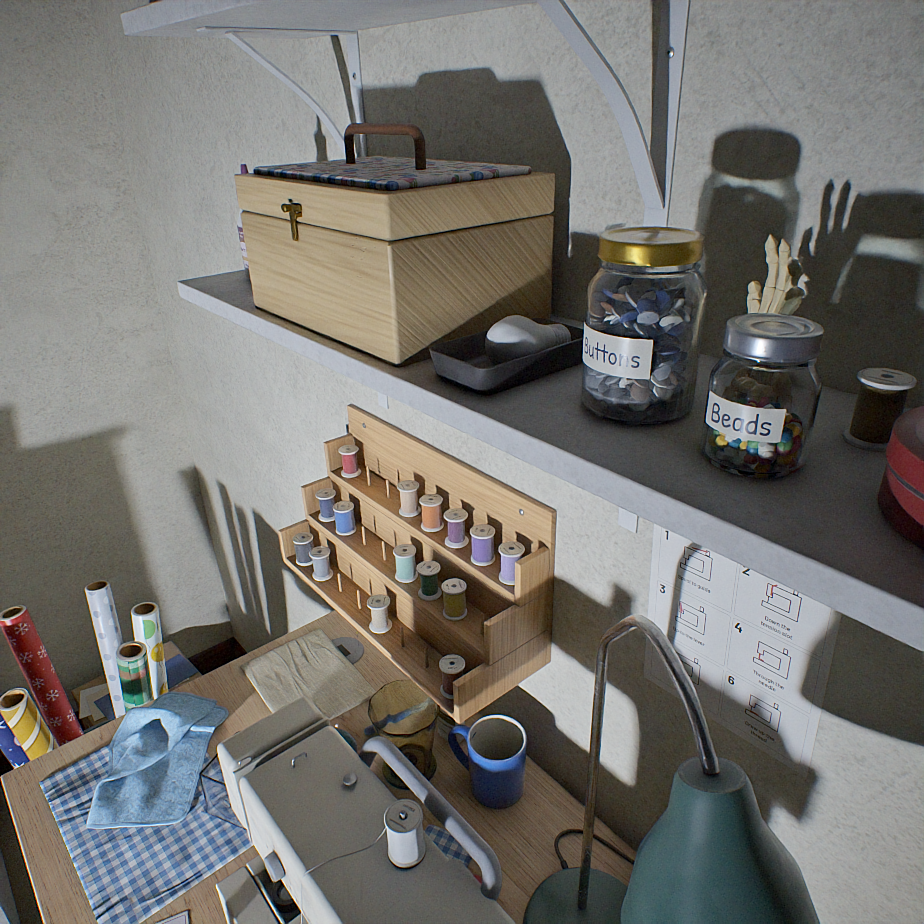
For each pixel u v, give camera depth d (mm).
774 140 518
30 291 1602
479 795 954
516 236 644
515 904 844
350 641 1258
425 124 806
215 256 1405
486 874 573
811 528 370
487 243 625
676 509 401
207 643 2227
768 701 685
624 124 554
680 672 488
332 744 708
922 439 359
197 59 1196
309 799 653
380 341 616
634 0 568
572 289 714
